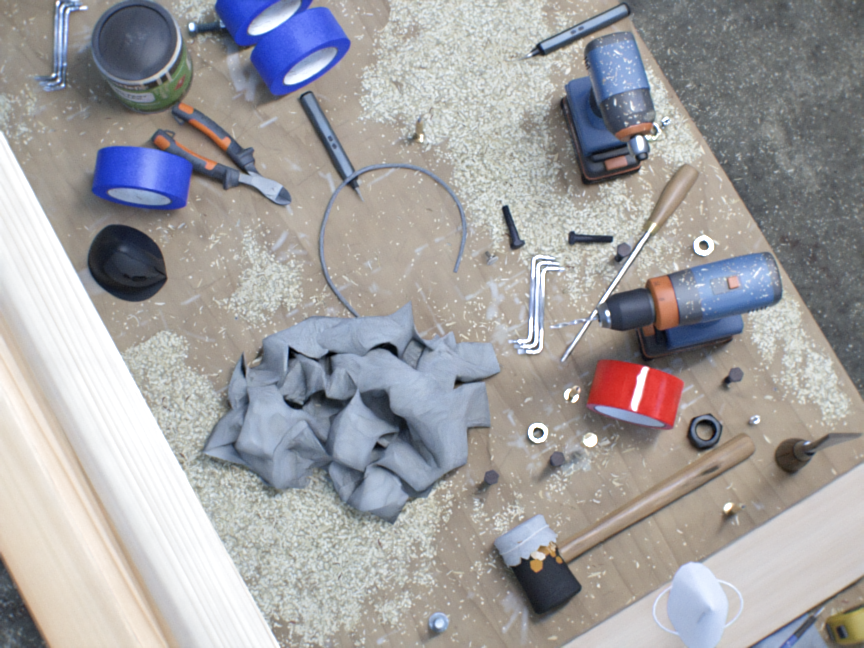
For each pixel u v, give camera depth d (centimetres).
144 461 76.1
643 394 187.3
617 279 199.6
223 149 201.7
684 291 175.0
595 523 192.5
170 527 75.5
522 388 198.4
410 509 195.6
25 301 77.2
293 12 203.1
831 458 197.2
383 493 191.1
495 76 204.9
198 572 75.2
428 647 192.9
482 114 204.3
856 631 187.3
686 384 198.6
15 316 77.2
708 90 296.8
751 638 189.0
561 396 198.3
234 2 195.6
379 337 192.4
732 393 198.5
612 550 195.1
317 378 191.7
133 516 75.4
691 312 174.9
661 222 200.0
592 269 201.0
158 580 75.0
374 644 192.9
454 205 202.1
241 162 200.9
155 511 75.6
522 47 205.7
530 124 204.2
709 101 296.4
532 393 198.3
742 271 175.2
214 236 201.4
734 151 294.8
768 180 293.9
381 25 206.3
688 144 203.9
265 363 196.6
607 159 198.0
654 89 205.1
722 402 198.3
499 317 199.9
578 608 193.8
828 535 191.2
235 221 201.8
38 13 206.4
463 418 191.5
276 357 193.9
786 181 293.9
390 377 190.1
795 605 189.7
